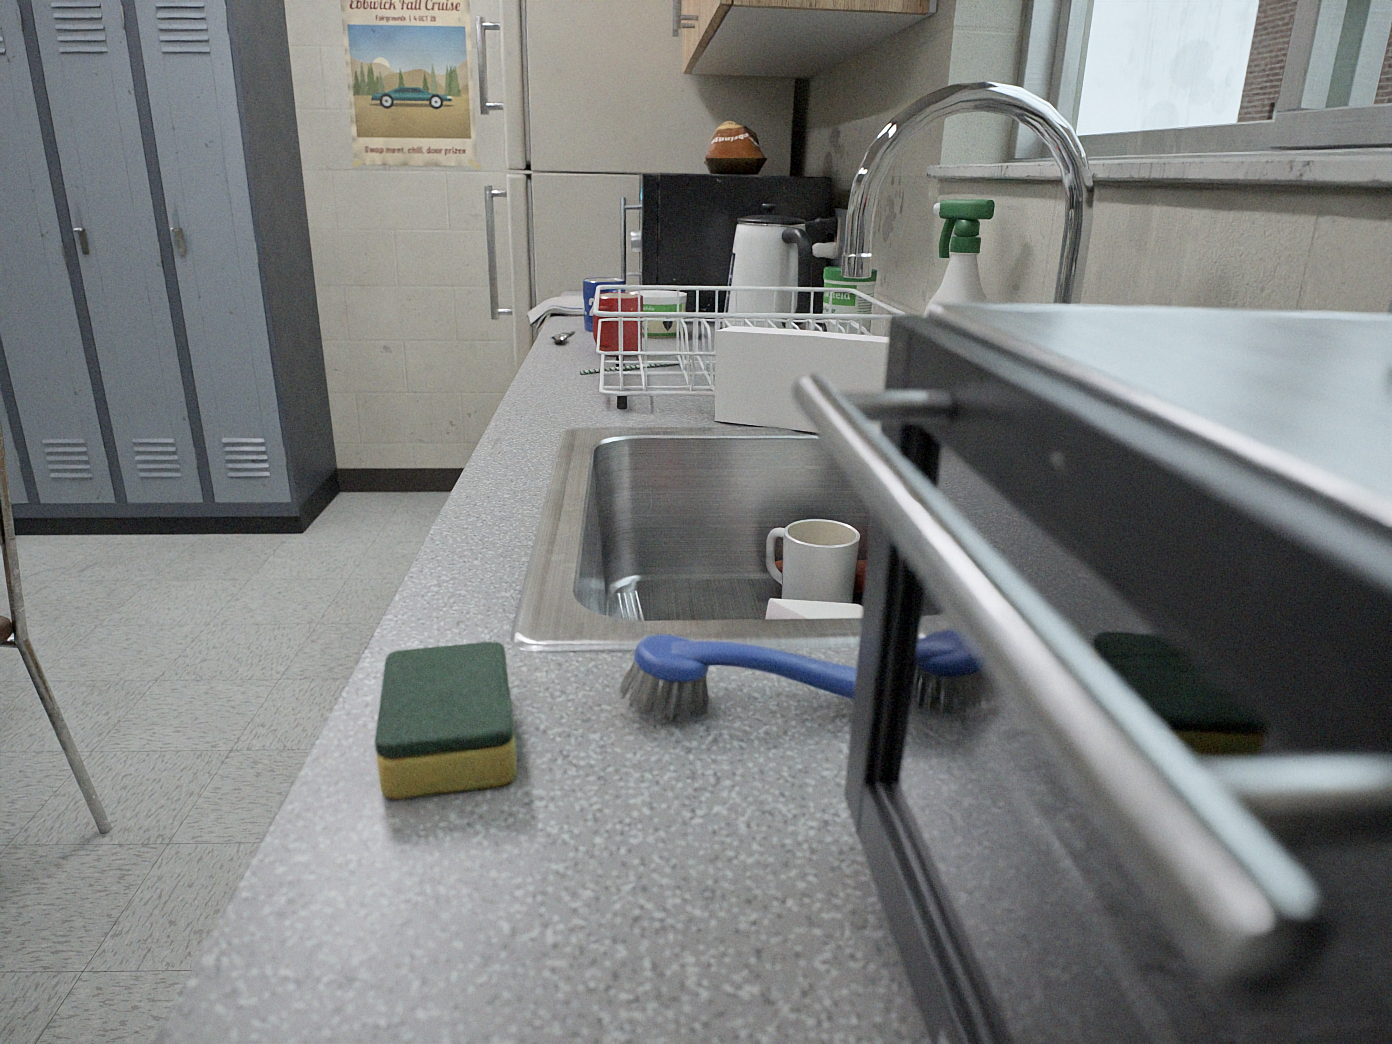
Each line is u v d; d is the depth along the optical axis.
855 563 0.972
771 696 0.528
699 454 1.052
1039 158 1.214
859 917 0.369
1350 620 0.118
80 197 2.712
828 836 0.415
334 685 2.237
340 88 3.067
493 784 0.441
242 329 2.891
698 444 1.048
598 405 1.184
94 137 2.655
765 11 1.333
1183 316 0.315
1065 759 0.107
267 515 3.121
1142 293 0.794
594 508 0.927
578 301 2.082
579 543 0.736
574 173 2.270
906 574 0.333
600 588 0.932
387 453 3.542
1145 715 0.106
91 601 2.632
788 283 1.545
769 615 0.868
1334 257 0.570
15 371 2.883
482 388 3.477
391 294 3.327
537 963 0.344
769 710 0.514
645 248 1.814
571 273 2.353
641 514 1.068
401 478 3.580
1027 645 0.122
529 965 0.343
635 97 2.212
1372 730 0.114
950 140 1.299
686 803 0.436
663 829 0.418
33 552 2.958
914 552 0.163
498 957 0.346
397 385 3.450
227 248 2.799
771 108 2.243
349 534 3.170
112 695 2.163
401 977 0.336
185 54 2.595
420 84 3.080
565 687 0.532
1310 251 0.591
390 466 3.562
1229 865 0.081
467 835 0.411
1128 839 0.092
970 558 0.147
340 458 3.536
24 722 2.044
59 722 1.612
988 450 0.241
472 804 0.431
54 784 1.840
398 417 3.494
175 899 1.559
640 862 0.397
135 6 2.540
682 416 1.139
